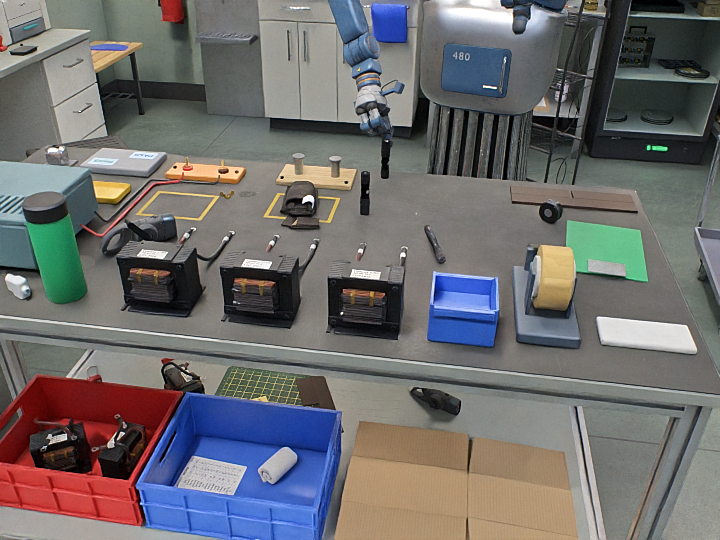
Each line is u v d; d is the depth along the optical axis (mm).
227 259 1111
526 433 1791
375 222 1437
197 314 1144
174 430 1607
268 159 3771
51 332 1159
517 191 1563
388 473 1637
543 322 1100
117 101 4605
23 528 1521
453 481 1619
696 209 3304
